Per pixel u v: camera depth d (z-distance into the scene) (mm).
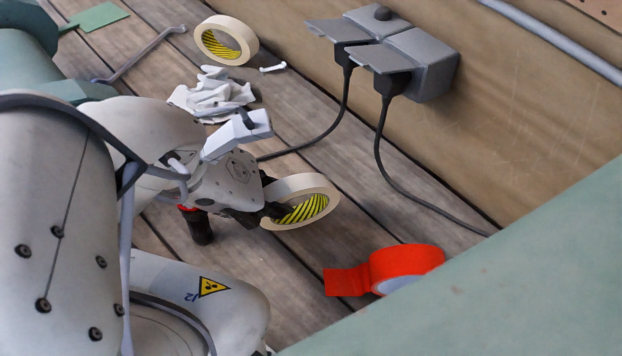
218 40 1170
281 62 1127
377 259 770
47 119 276
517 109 716
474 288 152
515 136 749
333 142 995
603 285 151
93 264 232
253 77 1098
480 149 824
